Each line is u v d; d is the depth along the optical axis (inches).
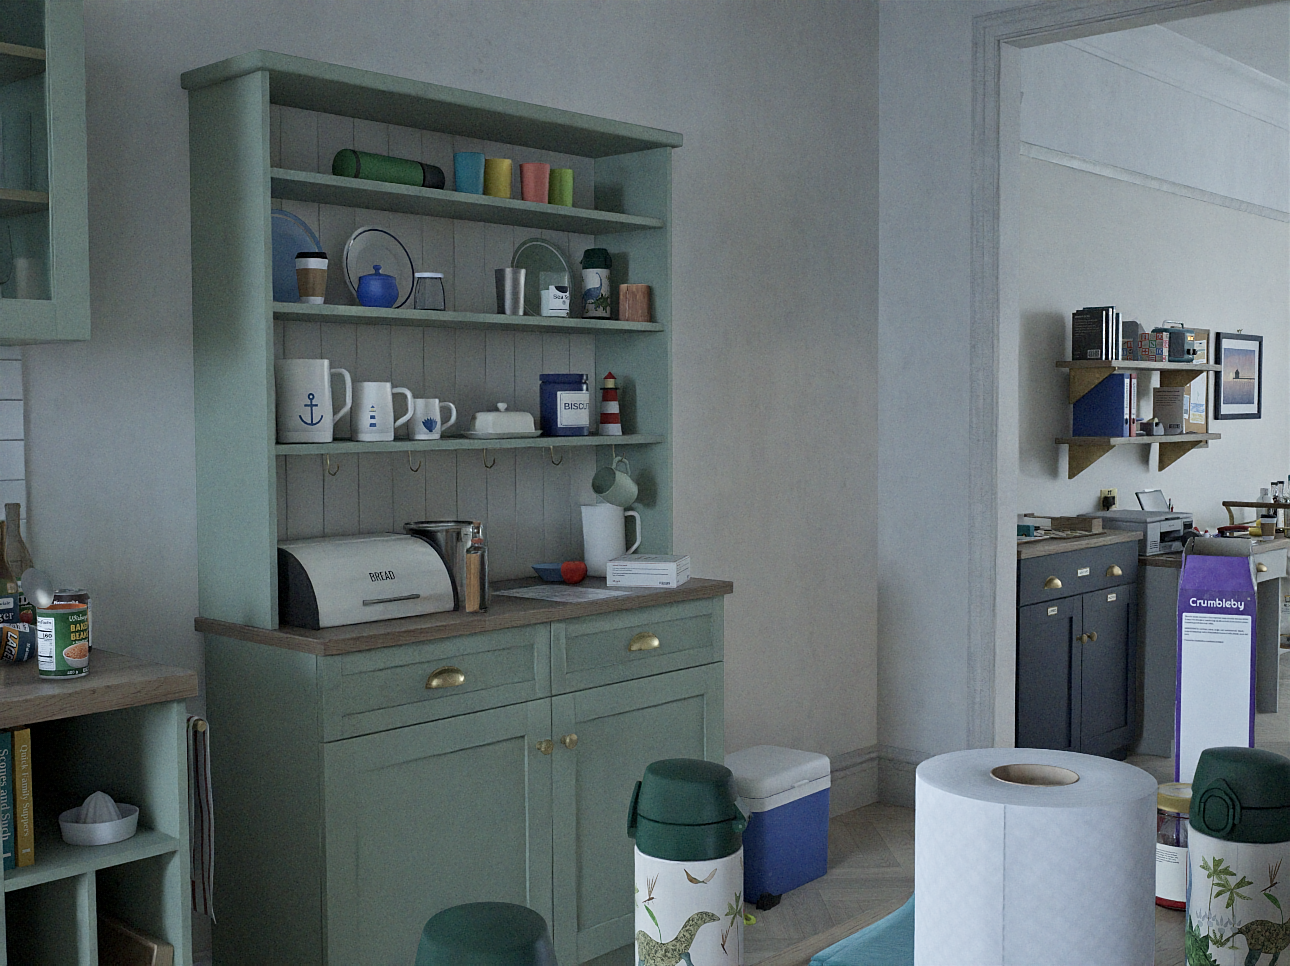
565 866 126.82
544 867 124.96
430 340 135.06
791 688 179.05
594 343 150.91
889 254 188.67
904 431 188.30
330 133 126.17
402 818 113.86
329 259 126.56
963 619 183.60
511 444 129.98
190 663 118.72
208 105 114.71
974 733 182.09
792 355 176.88
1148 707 216.92
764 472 173.61
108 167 112.07
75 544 111.18
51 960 92.30
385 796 112.56
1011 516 182.14
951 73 181.33
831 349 182.77
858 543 188.61
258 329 111.23
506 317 129.02
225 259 113.97
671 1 158.71
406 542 122.40
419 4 133.53
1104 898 28.06
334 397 127.45
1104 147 236.66
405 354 132.99
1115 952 28.24
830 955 43.48
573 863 127.54
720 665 141.50
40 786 105.24
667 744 136.64
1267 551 236.14
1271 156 291.50
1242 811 37.85
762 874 152.96
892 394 189.30
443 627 114.84
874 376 190.01
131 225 113.64
